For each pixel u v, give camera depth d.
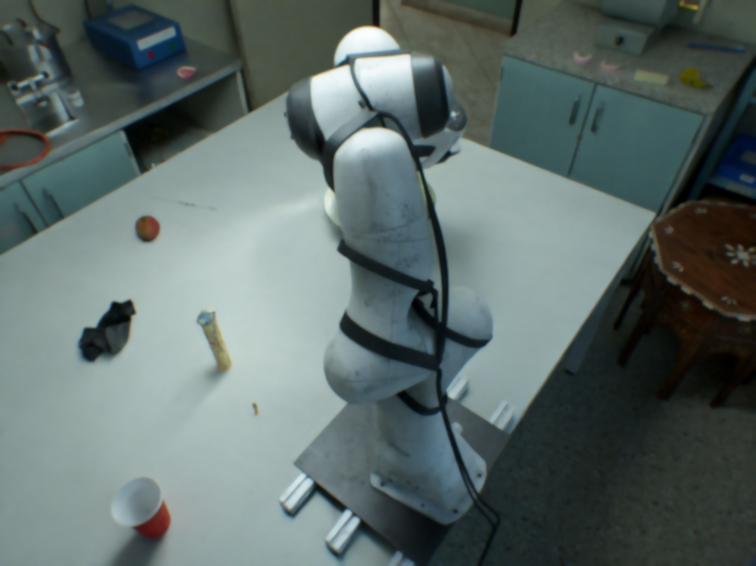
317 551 0.941
